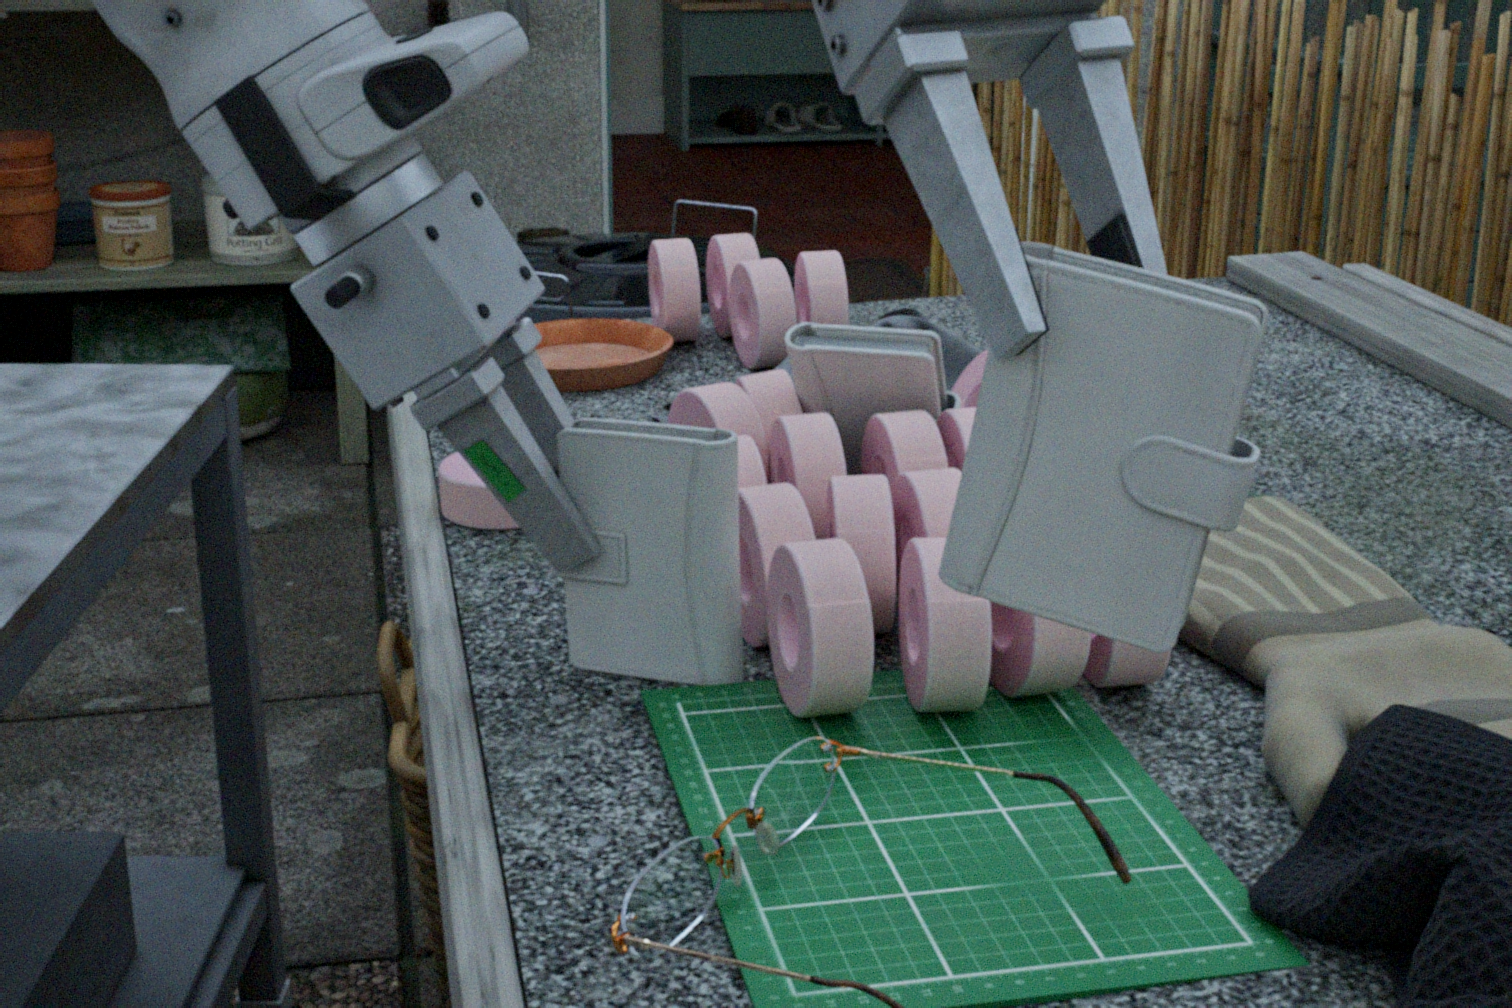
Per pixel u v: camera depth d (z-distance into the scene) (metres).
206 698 2.407
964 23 0.573
